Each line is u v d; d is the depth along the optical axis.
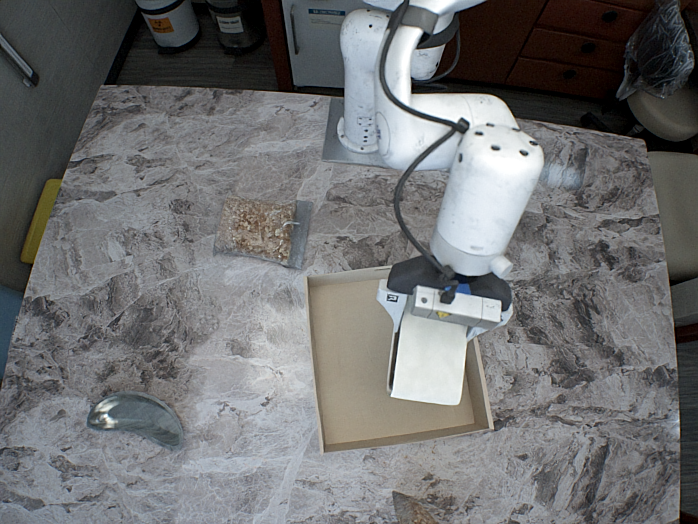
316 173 0.865
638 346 0.744
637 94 1.452
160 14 1.866
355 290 0.776
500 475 0.672
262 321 0.762
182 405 0.710
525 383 0.725
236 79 2.066
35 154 1.544
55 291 0.776
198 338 0.750
